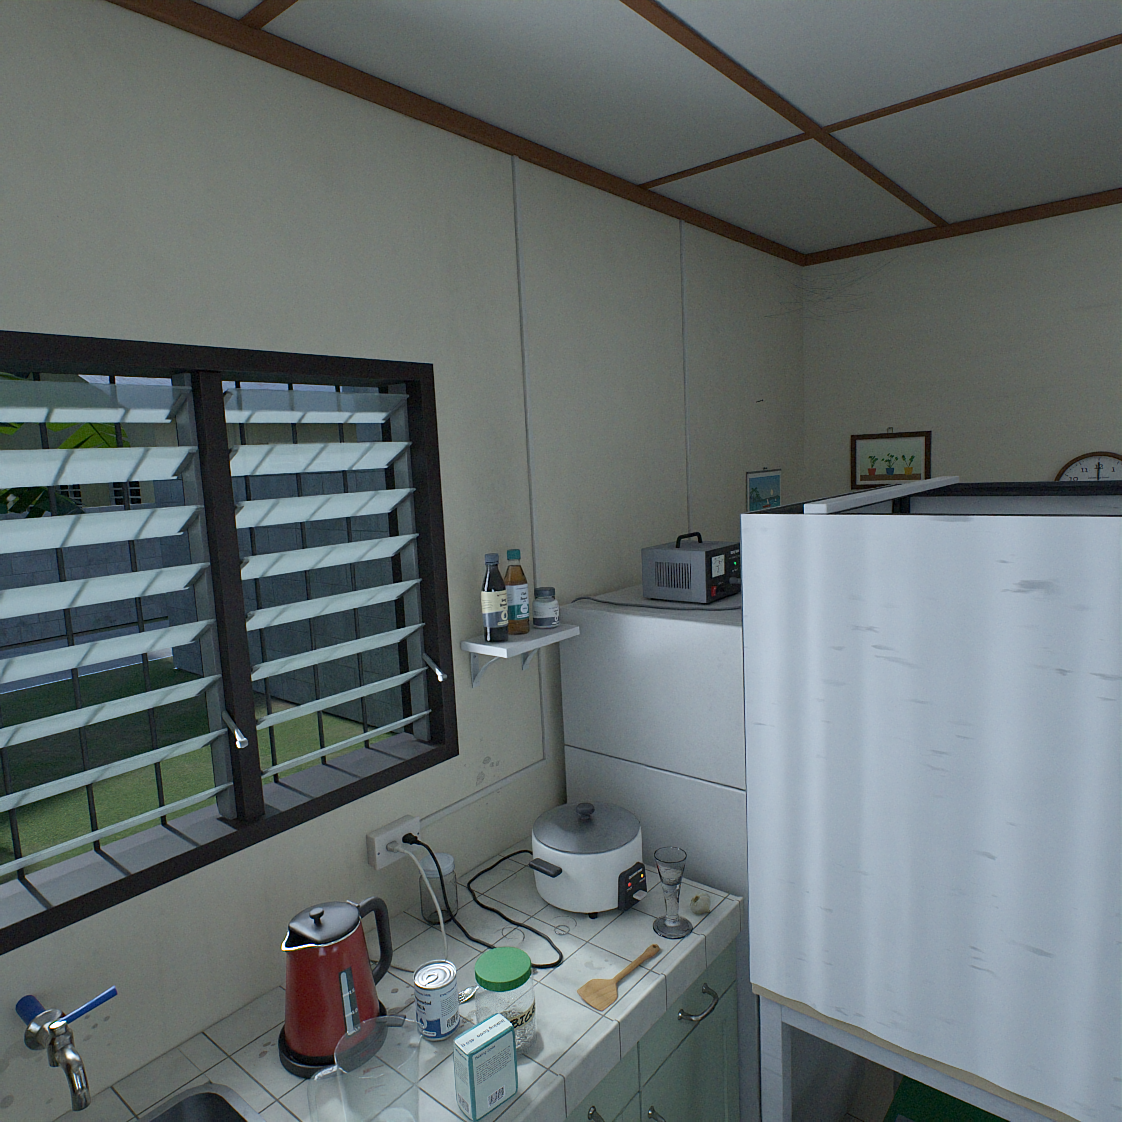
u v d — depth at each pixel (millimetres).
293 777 1648
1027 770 1050
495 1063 1175
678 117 1816
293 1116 1186
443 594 1775
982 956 1122
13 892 1240
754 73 1621
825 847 1246
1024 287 2728
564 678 2028
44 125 1140
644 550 2028
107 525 1285
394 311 1637
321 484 5600
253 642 6517
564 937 1595
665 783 1864
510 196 1887
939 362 2930
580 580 2161
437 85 1605
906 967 1187
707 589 1925
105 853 1355
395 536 1698
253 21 1332
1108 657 977
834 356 3175
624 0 1323
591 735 1994
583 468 2151
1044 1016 1077
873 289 3047
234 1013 1419
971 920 1125
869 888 1213
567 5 1343
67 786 1273
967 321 2854
